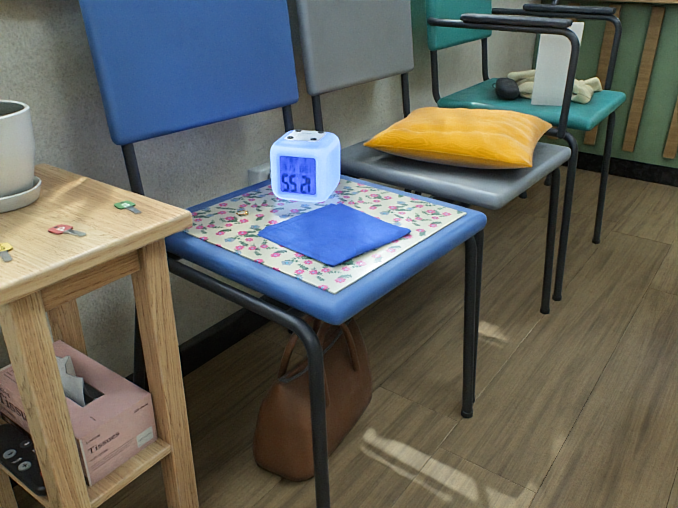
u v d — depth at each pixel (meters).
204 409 1.271
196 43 1.020
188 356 1.362
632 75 2.483
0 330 0.998
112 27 0.903
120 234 0.708
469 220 1.016
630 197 2.424
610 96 1.738
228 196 1.104
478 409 1.279
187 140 1.214
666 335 1.536
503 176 1.218
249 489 1.082
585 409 1.281
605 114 1.597
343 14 1.327
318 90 1.297
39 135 0.965
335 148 1.062
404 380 1.364
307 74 1.282
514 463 1.143
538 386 1.349
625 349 1.479
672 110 2.443
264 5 1.122
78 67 0.989
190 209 1.046
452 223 1.000
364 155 1.339
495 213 2.260
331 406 1.118
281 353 1.453
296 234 0.939
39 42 0.927
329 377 1.126
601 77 2.539
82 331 1.020
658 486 1.096
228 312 1.456
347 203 1.071
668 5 2.327
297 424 1.037
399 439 1.197
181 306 1.322
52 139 0.985
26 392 0.695
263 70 1.144
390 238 0.924
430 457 1.156
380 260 0.871
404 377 1.374
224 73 1.075
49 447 0.724
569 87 1.459
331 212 1.021
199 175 1.265
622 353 1.464
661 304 1.674
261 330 1.542
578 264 1.889
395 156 1.334
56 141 0.991
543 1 2.582
